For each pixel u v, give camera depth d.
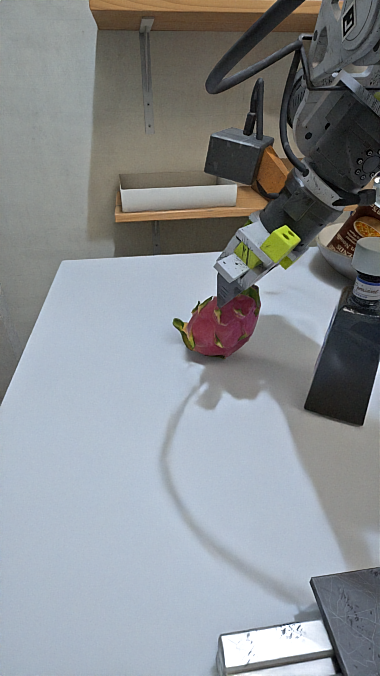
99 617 0.238
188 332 0.462
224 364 0.458
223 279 0.356
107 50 0.776
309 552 0.270
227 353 0.441
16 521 0.291
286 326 0.531
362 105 0.266
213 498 0.307
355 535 0.280
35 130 0.838
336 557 0.267
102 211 0.960
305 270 0.698
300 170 0.310
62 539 0.279
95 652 0.223
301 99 0.330
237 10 0.601
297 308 0.575
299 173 0.313
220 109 0.867
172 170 0.928
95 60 0.783
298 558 0.267
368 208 0.591
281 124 0.308
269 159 0.319
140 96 0.830
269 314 0.560
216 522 0.290
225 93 0.850
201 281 0.660
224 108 0.867
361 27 0.221
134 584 0.253
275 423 0.376
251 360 0.464
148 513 0.296
